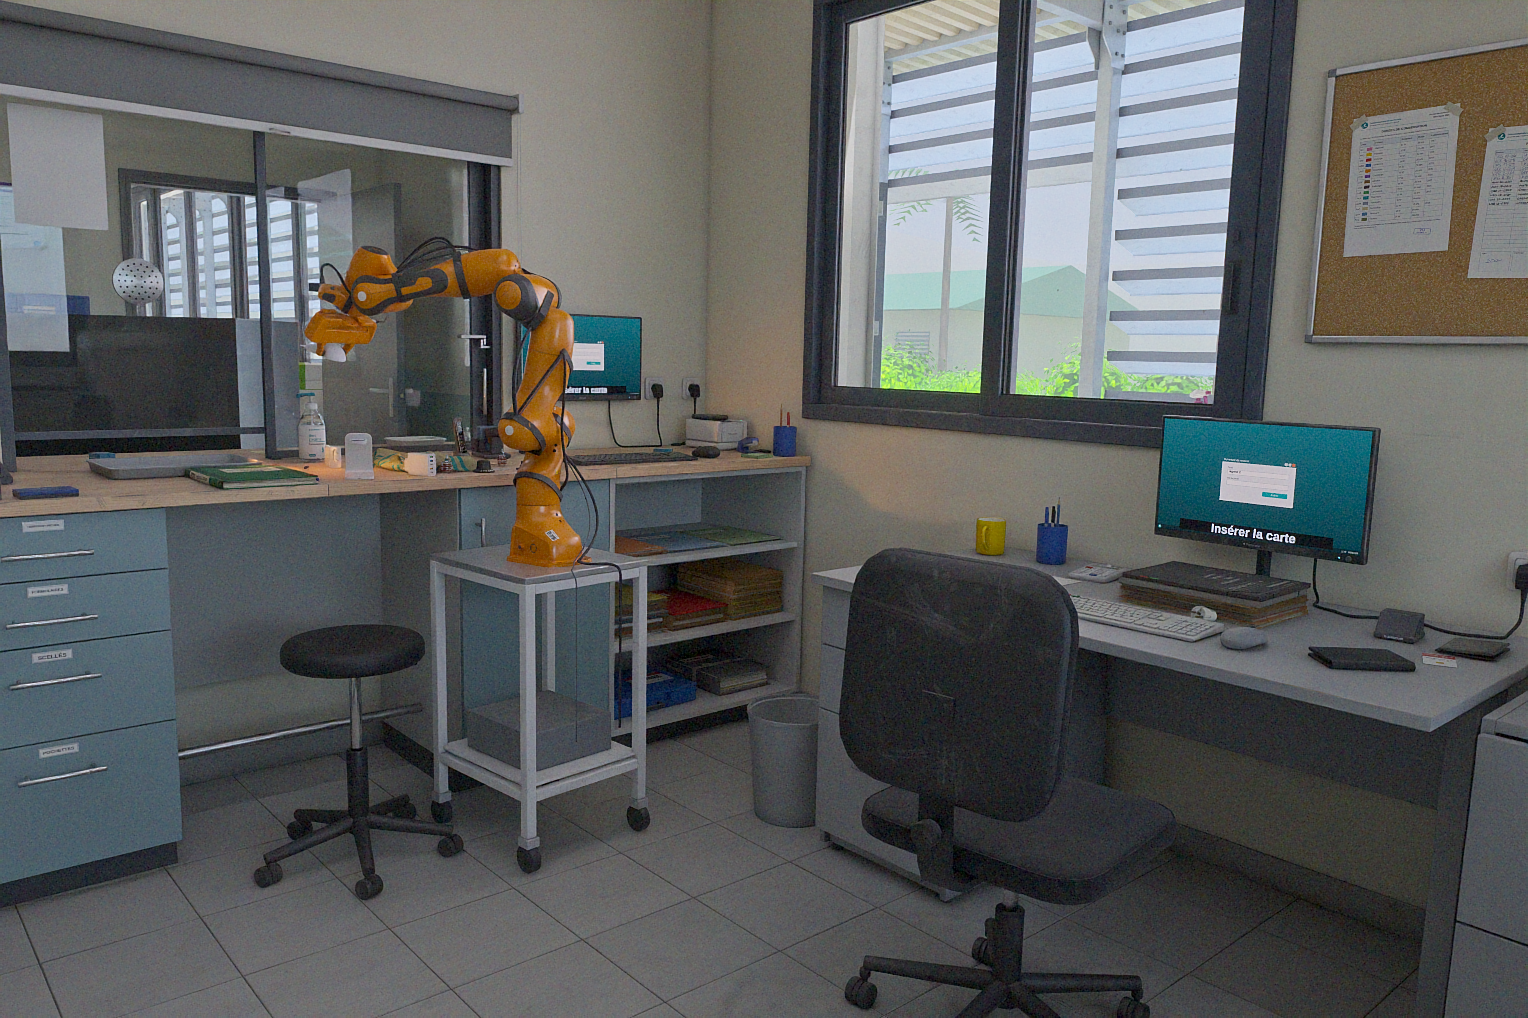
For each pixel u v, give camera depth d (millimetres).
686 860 2803
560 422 2826
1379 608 2498
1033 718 1679
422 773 3332
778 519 3959
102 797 2529
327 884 2631
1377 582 2497
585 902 2576
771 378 3976
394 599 3408
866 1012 2170
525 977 2262
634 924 2483
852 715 1903
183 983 2210
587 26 3752
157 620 2560
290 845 2641
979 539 3080
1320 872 2642
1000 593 1719
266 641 3263
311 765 3374
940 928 2498
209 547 3129
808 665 3942
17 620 2379
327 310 2867
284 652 2594
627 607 3519
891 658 1851
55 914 2462
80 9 2809
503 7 3548
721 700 3787
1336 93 2471
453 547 3074
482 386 3720
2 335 2795
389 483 2862
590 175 3829
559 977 2265
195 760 3201
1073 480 3071
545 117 3691
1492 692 1926
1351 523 2404
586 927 2464
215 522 3131
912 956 2378
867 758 1881
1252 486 2562
